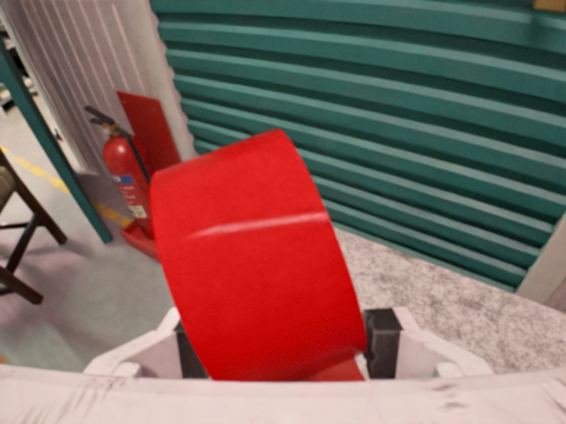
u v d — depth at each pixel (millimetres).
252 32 762
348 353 104
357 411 60
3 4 1360
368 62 659
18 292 1262
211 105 1012
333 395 65
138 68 1114
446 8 527
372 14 595
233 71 865
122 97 1265
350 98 750
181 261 88
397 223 911
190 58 918
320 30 684
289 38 719
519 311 383
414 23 566
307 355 97
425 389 65
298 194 93
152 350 95
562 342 348
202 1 774
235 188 96
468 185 707
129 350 91
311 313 91
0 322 1292
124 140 1198
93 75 1292
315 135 855
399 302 412
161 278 1392
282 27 726
